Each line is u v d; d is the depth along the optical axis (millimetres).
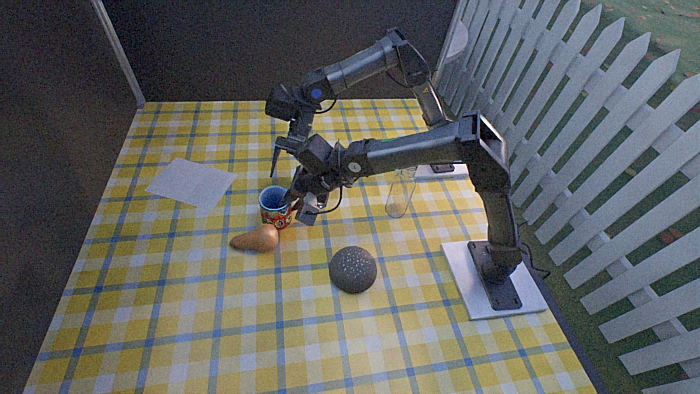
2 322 559
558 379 691
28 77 653
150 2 932
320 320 724
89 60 867
